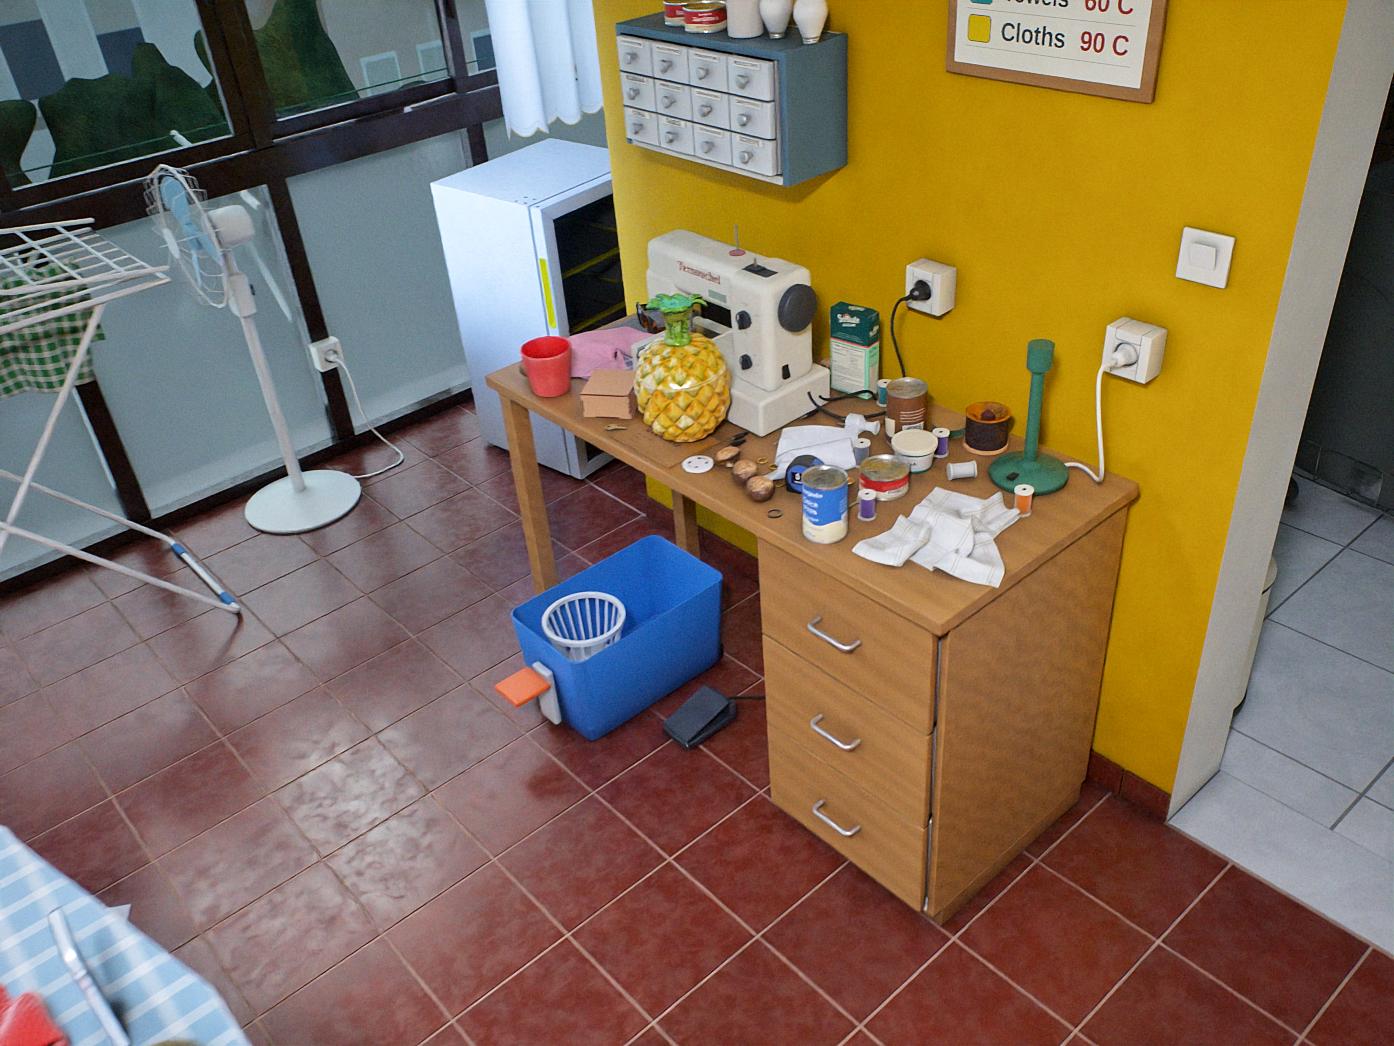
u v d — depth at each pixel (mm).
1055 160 1941
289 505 3579
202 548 3477
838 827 2203
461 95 3708
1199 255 1807
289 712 2851
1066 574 1994
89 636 3164
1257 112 1672
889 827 2125
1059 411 2149
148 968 1213
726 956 2197
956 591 1814
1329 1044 1980
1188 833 2355
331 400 3795
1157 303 1910
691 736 2628
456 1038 2103
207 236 3176
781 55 2078
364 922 2324
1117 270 1939
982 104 2001
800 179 2214
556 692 2693
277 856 2481
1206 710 2280
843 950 2189
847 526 1957
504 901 2339
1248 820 2370
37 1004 1160
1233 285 1802
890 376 2439
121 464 3433
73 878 2477
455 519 3505
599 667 2577
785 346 2199
